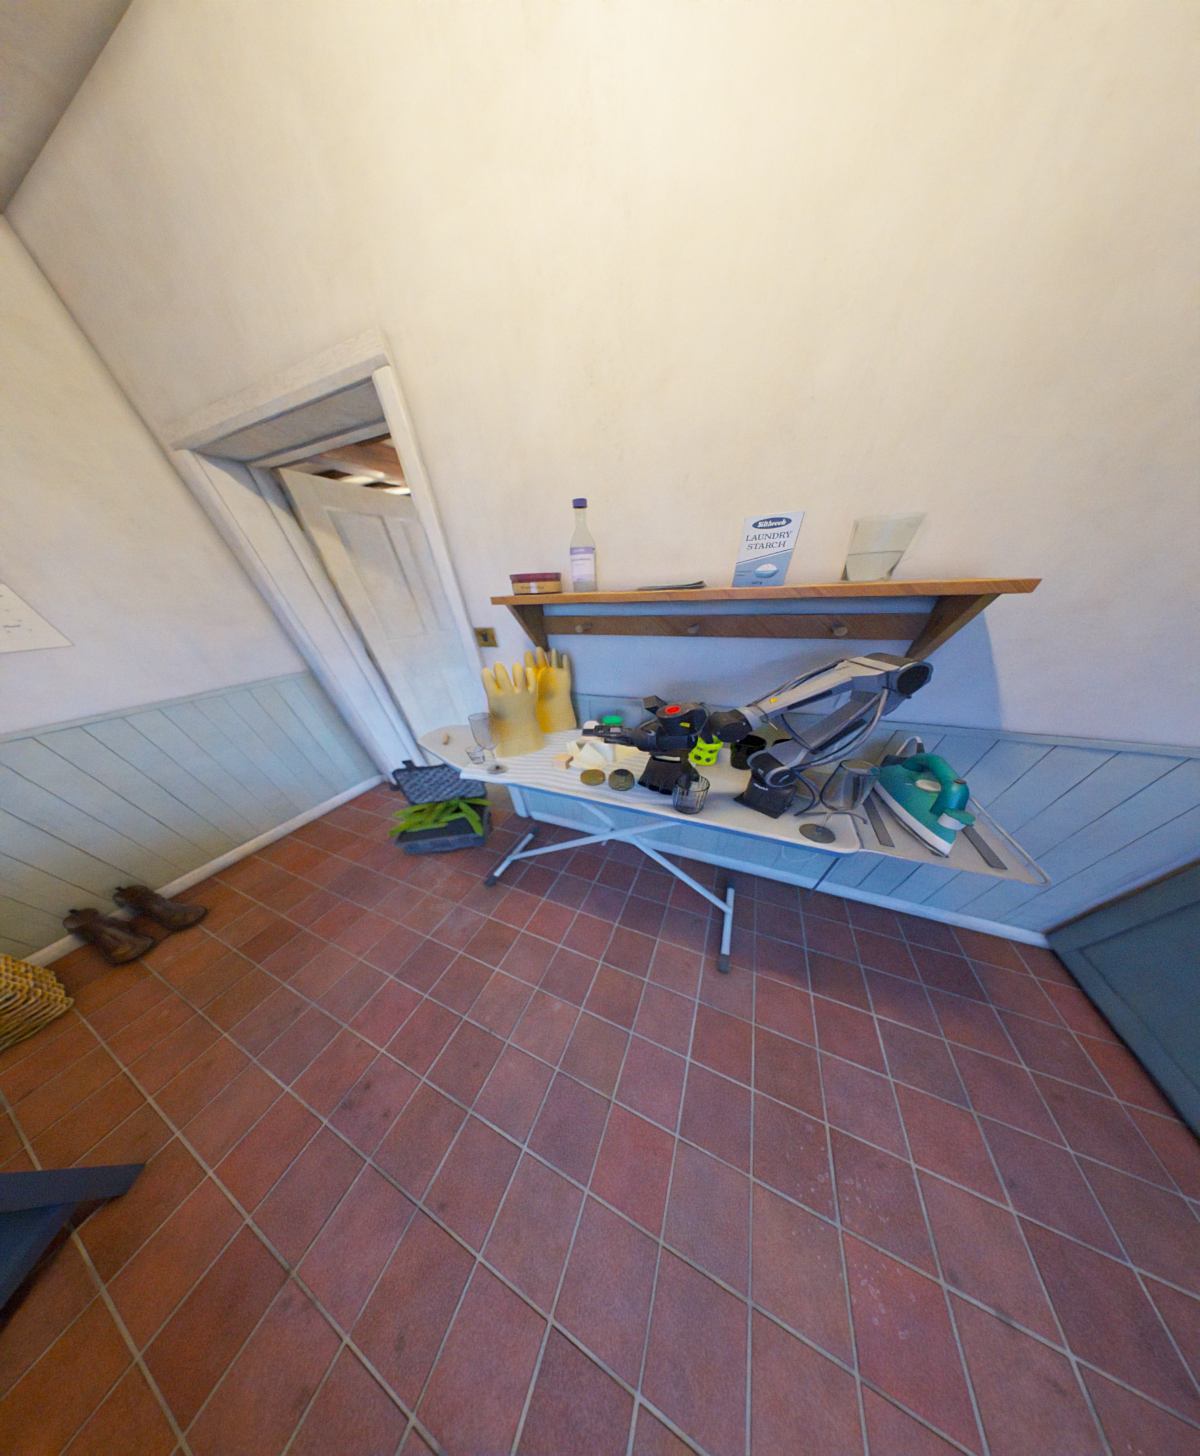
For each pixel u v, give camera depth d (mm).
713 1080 833
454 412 768
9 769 1036
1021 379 483
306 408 887
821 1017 942
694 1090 819
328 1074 874
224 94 593
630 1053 888
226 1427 506
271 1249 644
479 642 1169
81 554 1067
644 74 445
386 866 1534
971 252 440
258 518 1290
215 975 1117
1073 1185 671
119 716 1198
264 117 592
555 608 986
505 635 1116
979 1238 623
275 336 805
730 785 780
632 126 471
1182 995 754
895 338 500
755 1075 838
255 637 1492
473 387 726
